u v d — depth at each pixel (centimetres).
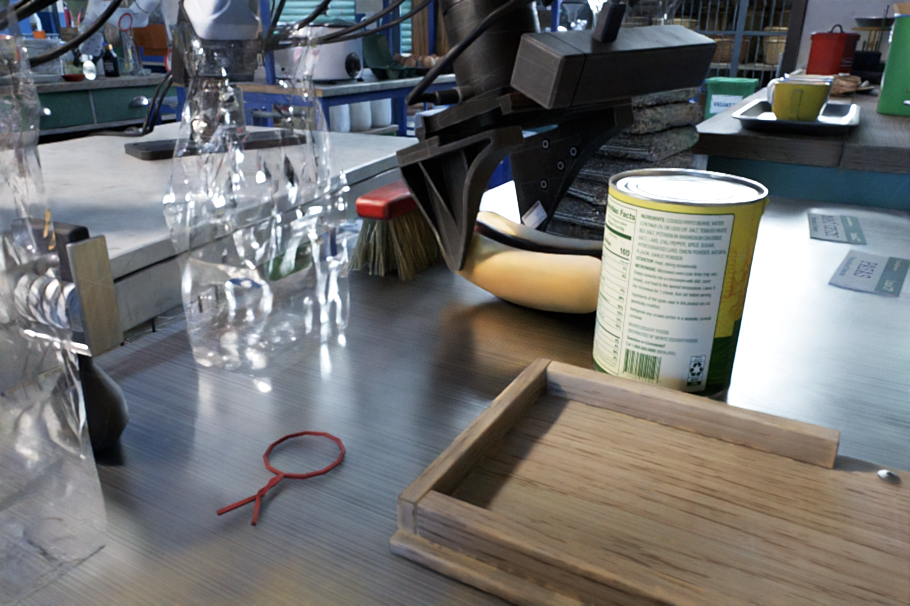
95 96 302.5
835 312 45.6
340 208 70.4
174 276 49.4
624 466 28.2
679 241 31.3
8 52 288.1
